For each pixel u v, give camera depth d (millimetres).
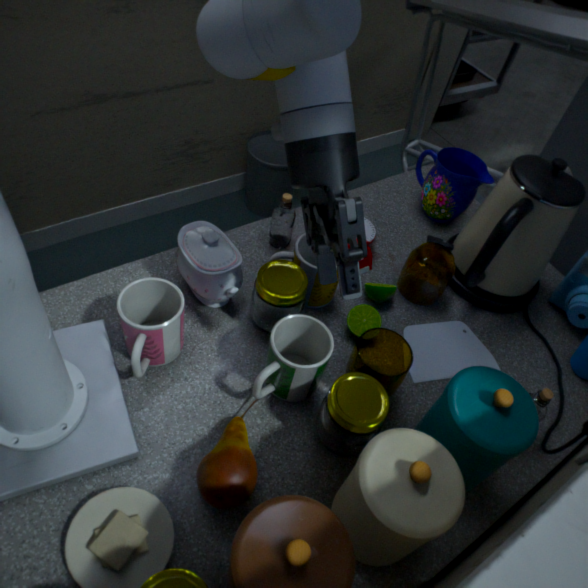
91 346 655
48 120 1588
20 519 524
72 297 720
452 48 2486
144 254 1987
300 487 599
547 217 711
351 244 508
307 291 747
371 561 539
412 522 451
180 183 2111
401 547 483
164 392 649
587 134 905
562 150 956
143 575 503
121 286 747
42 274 1843
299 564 396
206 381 669
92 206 1935
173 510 559
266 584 398
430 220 969
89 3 1408
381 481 470
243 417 644
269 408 658
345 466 625
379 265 866
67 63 1494
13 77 1431
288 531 426
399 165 2684
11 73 1421
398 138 2783
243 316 748
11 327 424
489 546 538
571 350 812
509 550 323
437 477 480
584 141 914
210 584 517
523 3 1890
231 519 563
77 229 1962
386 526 452
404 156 2357
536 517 343
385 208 971
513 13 1821
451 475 486
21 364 464
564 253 1032
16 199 1720
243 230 867
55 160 1704
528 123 3264
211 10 407
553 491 556
